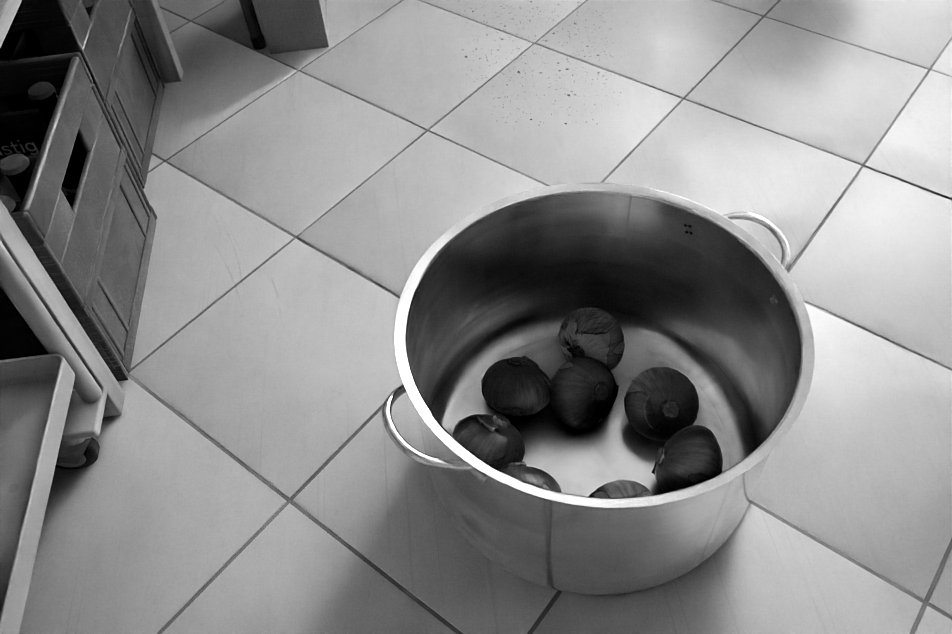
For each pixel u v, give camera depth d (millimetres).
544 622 833
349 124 1379
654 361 1027
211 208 1262
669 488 864
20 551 709
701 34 1494
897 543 865
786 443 949
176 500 943
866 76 1389
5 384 861
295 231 1220
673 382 925
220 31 1587
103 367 985
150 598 870
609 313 1056
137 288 1123
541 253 974
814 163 1255
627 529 712
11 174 914
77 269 946
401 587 865
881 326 1050
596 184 910
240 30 1585
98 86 1152
